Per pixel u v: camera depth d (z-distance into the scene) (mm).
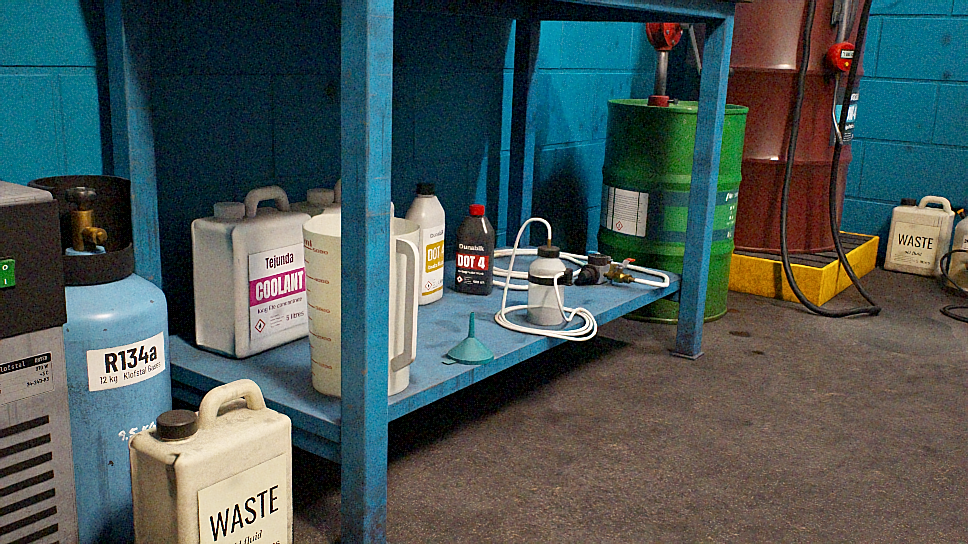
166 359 1376
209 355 1580
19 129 1443
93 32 1514
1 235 1003
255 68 1803
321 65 1939
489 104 2457
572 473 1635
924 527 1493
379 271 1244
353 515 1325
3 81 1410
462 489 1560
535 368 2162
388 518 1456
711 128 2136
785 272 2772
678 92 3423
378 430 1303
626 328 2502
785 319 2647
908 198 3285
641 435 1808
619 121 2522
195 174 1727
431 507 1496
